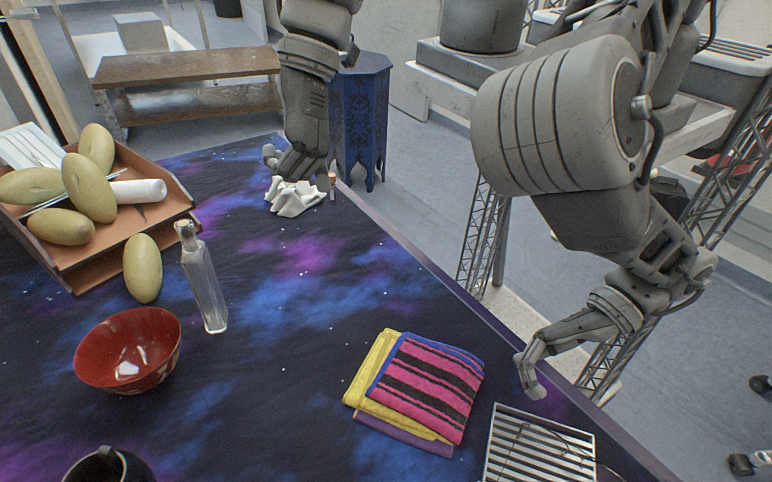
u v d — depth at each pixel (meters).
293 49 0.398
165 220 0.793
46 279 0.756
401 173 2.675
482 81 0.659
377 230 0.896
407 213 2.338
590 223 0.326
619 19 0.289
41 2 5.561
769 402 1.505
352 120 2.165
